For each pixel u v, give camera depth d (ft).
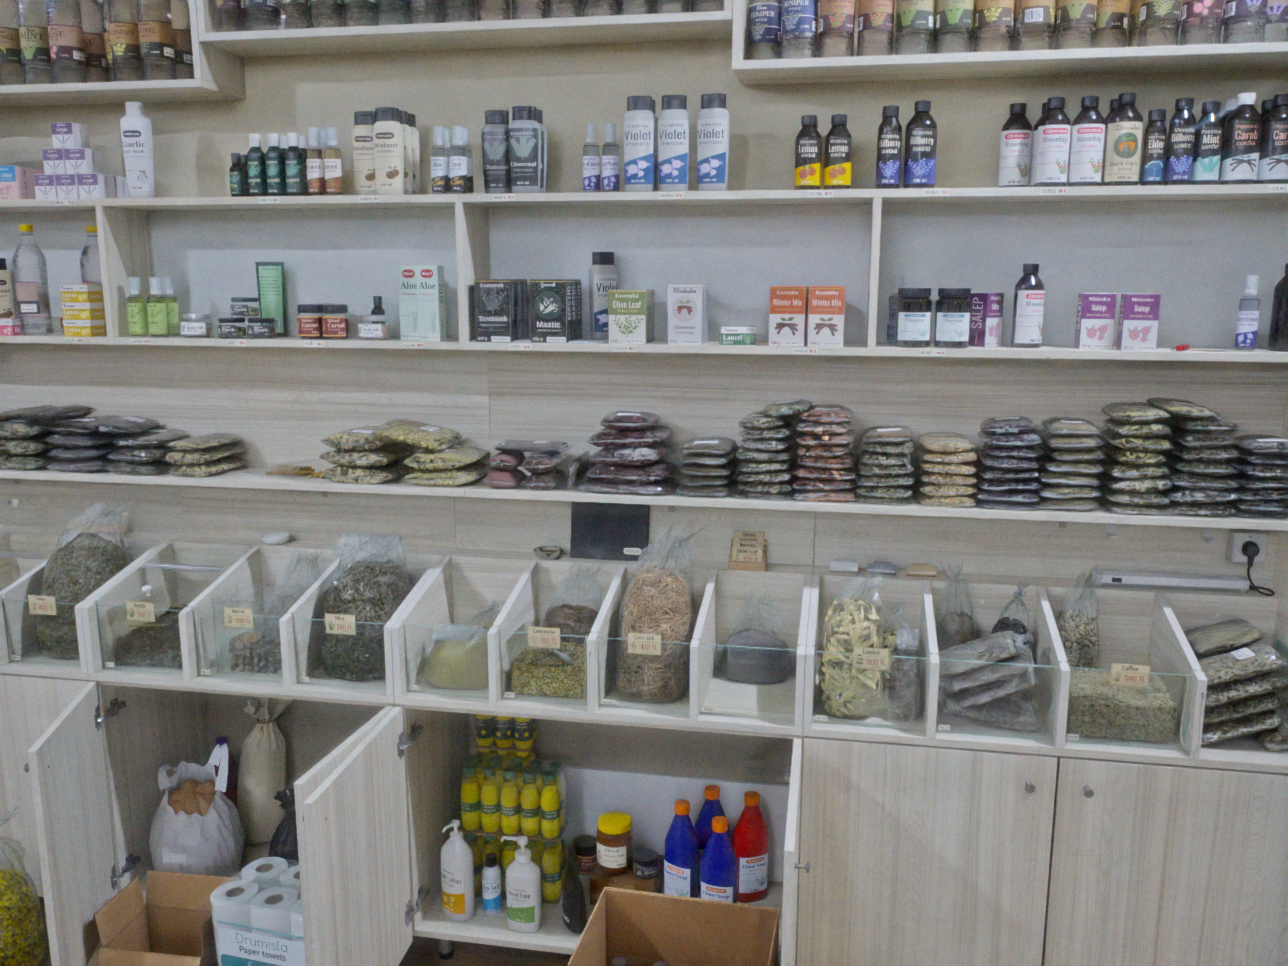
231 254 9.425
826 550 8.910
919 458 8.477
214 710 10.322
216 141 9.285
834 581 8.671
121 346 9.751
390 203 8.523
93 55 9.034
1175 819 7.371
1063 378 8.318
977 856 7.680
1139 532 8.427
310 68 9.014
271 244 9.339
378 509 9.584
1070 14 7.352
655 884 9.007
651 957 8.181
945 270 8.361
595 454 8.516
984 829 7.633
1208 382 8.133
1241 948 7.453
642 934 8.161
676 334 8.252
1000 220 8.221
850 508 8.142
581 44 8.559
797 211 8.482
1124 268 8.124
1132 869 7.491
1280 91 7.740
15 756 9.068
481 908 9.034
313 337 8.837
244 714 10.268
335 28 8.249
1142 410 7.726
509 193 8.497
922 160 7.695
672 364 8.857
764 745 9.360
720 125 7.903
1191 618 8.216
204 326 9.027
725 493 8.391
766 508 8.261
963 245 8.303
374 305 9.090
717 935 8.024
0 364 10.014
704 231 8.643
